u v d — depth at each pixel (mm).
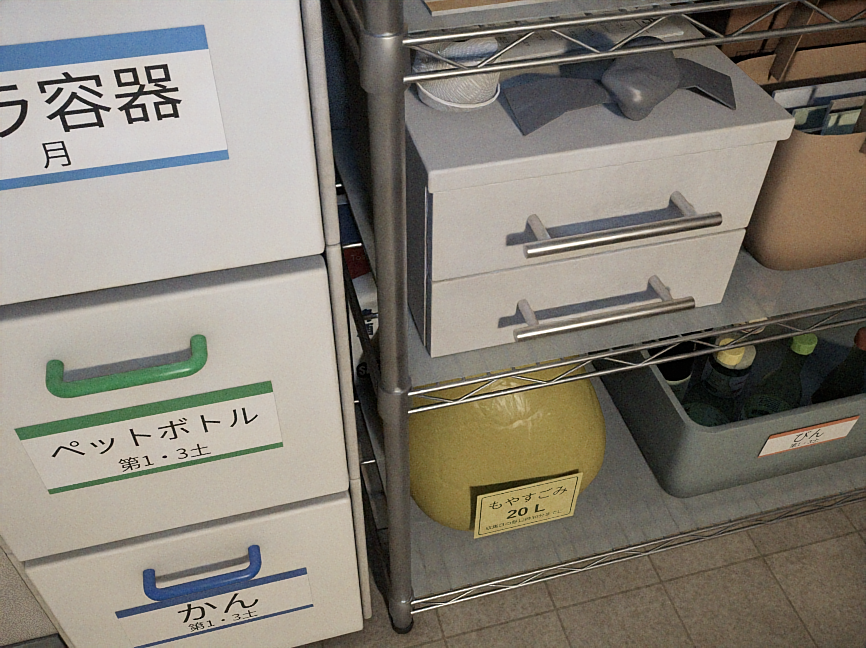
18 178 509
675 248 749
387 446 797
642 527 1182
